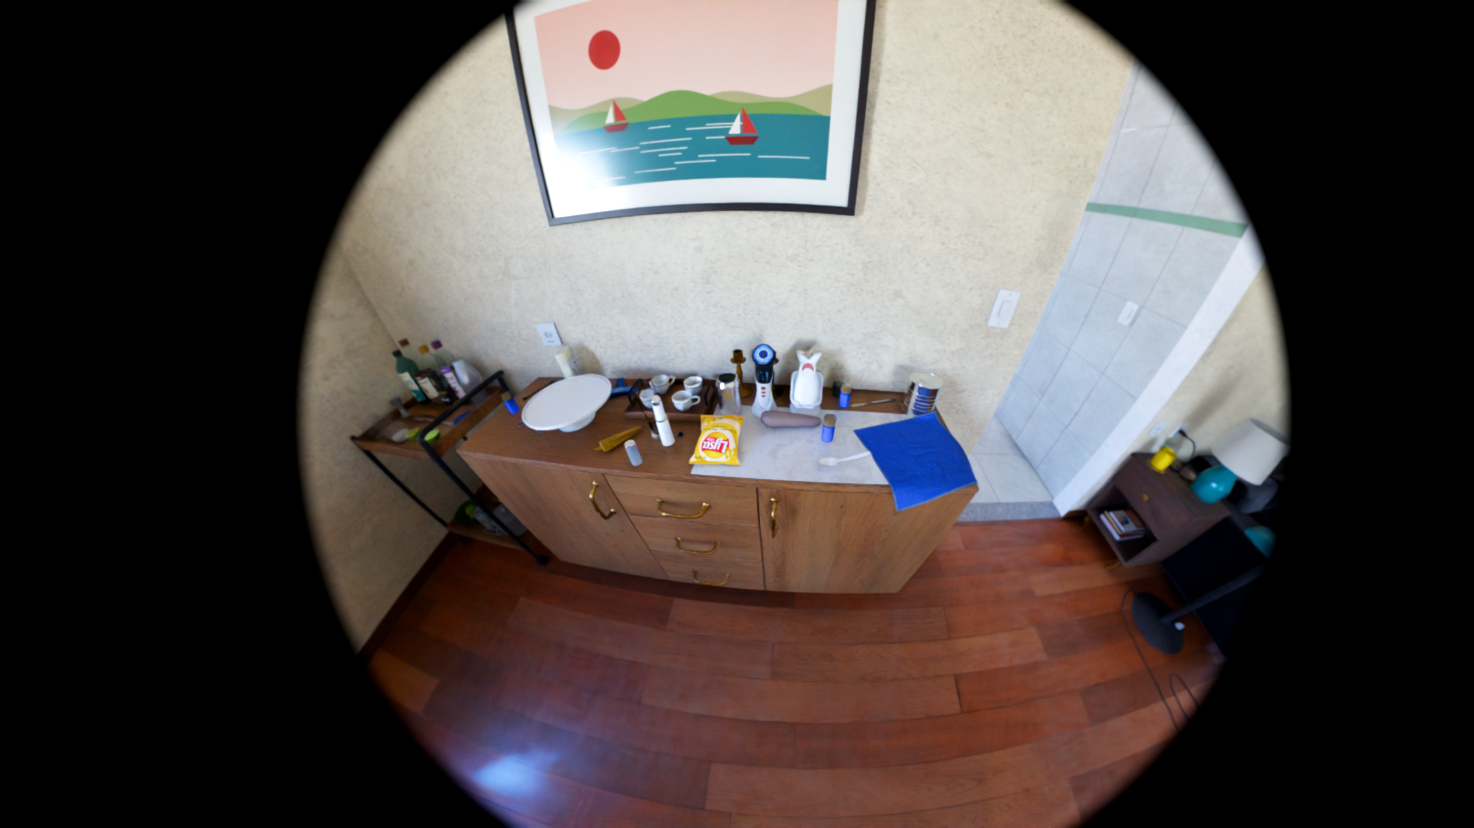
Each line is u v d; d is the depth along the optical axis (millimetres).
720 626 1078
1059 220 609
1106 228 1194
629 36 401
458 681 736
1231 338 722
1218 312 710
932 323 831
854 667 975
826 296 800
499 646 874
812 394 829
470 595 998
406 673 692
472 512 1121
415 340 877
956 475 694
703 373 973
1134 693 763
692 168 587
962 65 433
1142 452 1146
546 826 493
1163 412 980
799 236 702
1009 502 1600
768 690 906
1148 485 1039
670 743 744
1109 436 1236
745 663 976
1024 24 359
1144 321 1050
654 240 707
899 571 966
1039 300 754
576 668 880
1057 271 694
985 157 547
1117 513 1275
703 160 577
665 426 665
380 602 772
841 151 561
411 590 915
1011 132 503
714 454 702
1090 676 851
